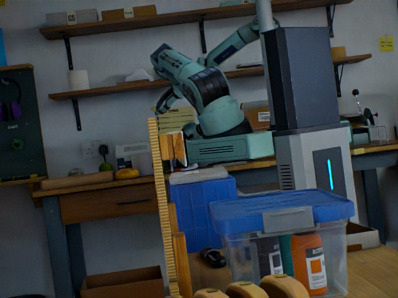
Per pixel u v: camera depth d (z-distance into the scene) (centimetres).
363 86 368.8
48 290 360.0
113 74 360.8
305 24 366.5
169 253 93.7
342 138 232.2
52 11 358.6
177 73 243.9
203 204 149.6
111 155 361.2
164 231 93.6
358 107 368.7
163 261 363.4
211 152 232.2
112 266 361.8
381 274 107.4
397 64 369.7
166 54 257.8
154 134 93.4
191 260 140.6
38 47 358.3
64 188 292.5
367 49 368.7
